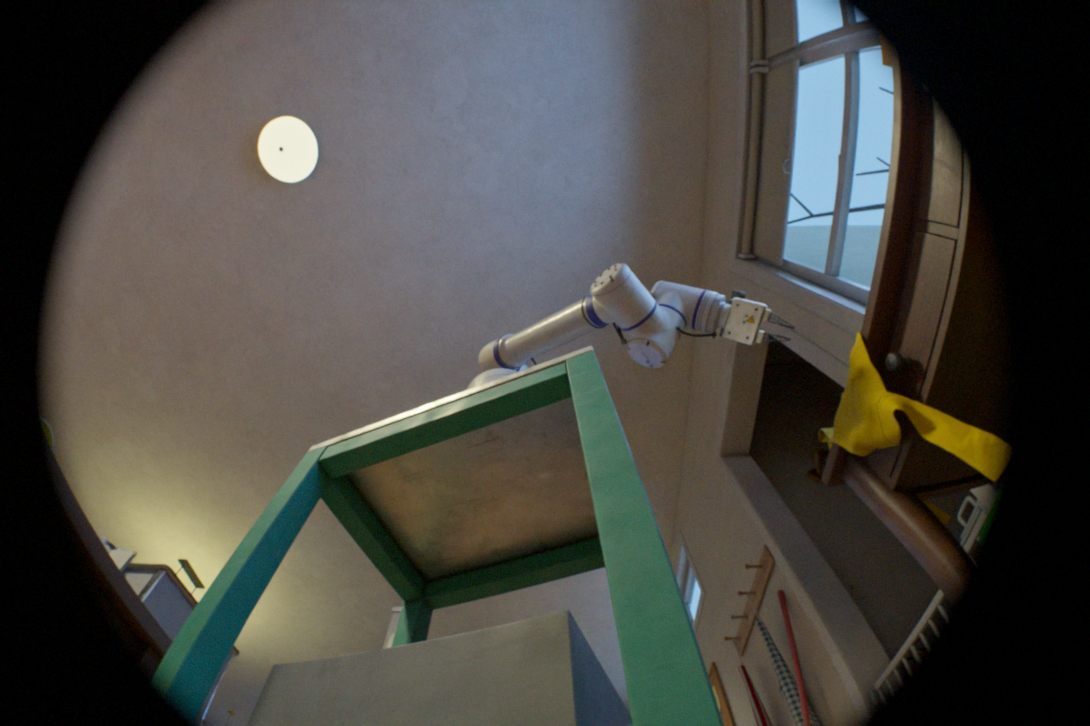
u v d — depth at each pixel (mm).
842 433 709
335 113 2103
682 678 177
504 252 2413
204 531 3397
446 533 662
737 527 2131
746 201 1833
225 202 2284
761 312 941
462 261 2436
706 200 2258
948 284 512
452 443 590
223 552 3501
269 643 4091
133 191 2232
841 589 1477
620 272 913
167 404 2860
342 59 1991
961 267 486
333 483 579
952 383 559
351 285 2497
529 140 2167
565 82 2048
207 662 316
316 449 595
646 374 2730
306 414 2877
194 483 3169
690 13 1892
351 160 2205
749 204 1824
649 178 2240
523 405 523
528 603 3682
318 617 3845
